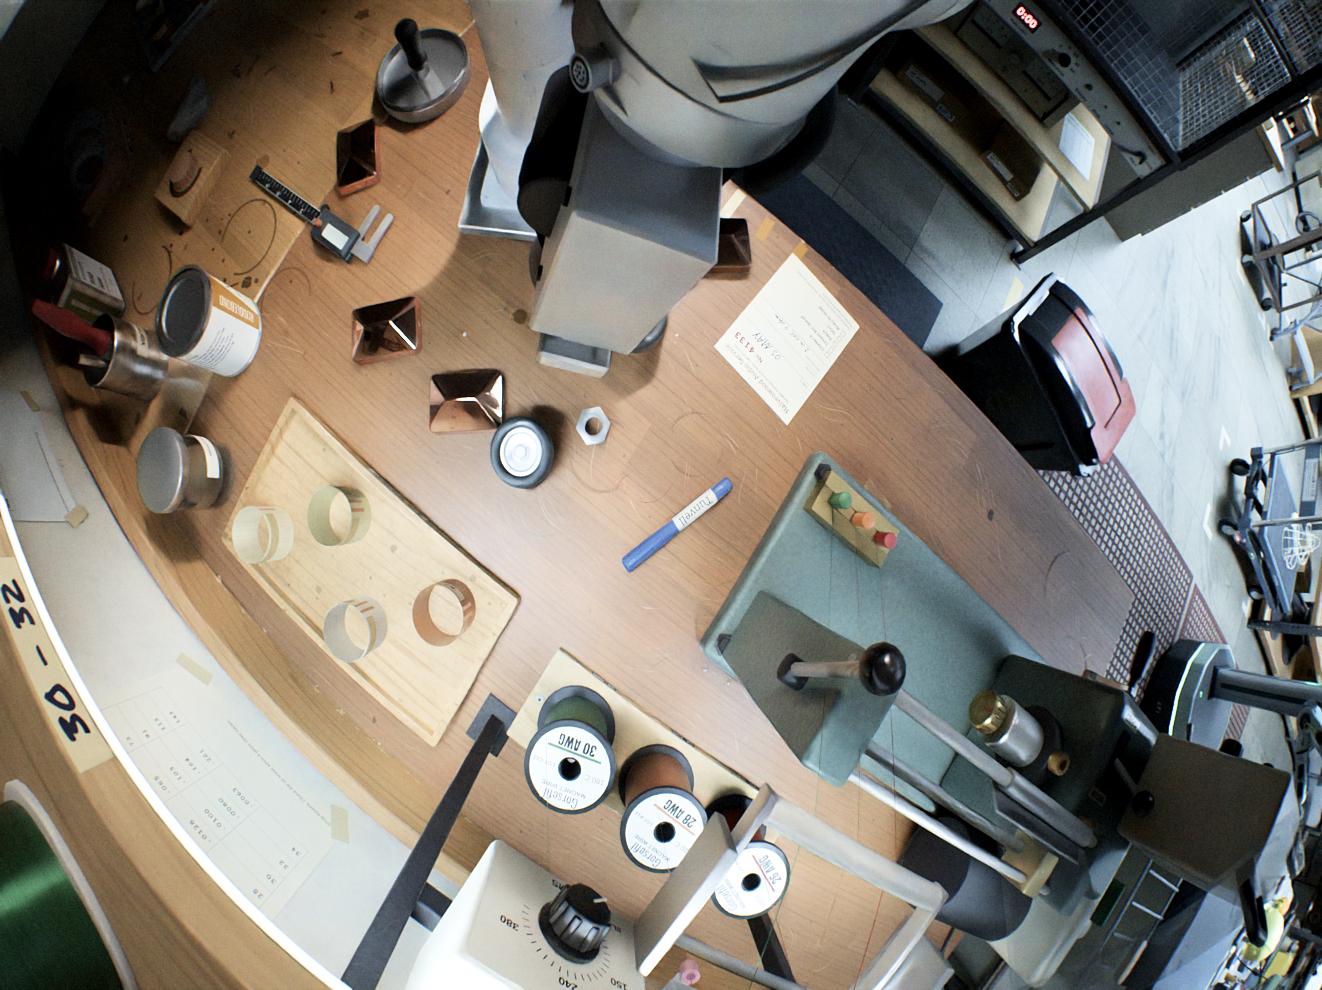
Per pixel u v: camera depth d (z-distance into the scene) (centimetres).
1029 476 58.4
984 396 133.1
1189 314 176.8
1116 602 59.6
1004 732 37.9
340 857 33.7
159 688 29.8
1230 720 169.2
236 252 47.6
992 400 130.7
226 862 23.7
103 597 29.7
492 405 48.8
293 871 28.3
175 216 46.3
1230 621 171.1
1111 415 103.9
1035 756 37.8
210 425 46.0
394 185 50.7
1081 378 102.2
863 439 55.5
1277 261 169.6
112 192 44.0
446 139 51.8
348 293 49.3
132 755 22.4
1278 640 165.6
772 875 41.1
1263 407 186.9
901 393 56.6
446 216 51.3
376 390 49.2
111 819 6.1
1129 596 60.1
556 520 50.8
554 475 51.1
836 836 20.3
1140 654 40.5
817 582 50.2
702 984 45.0
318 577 46.5
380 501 48.0
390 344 47.9
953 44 119.1
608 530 51.4
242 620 44.0
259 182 47.8
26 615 6.7
